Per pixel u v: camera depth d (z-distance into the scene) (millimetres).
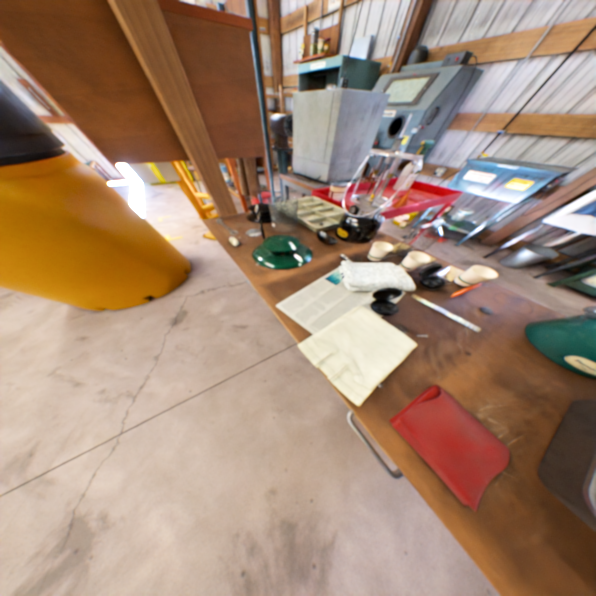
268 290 409
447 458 209
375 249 464
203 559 535
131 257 973
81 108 423
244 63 482
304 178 1154
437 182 2103
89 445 708
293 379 907
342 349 302
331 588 507
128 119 470
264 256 479
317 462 692
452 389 268
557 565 163
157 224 2098
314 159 1008
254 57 839
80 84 397
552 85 1253
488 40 1330
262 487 641
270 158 1261
